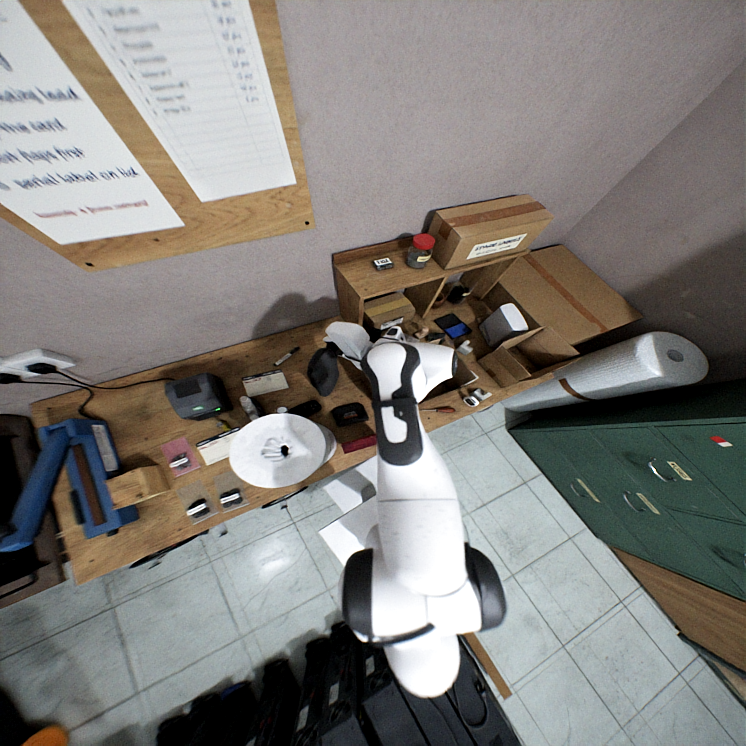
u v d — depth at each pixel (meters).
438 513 0.293
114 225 0.476
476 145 0.621
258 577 1.423
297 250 0.713
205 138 0.411
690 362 1.003
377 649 1.168
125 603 1.328
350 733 0.911
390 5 0.361
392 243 0.812
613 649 1.457
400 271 0.818
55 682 1.200
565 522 1.691
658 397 1.210
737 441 0.778
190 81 0.350
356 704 0.981
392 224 0.760
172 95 0.355
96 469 0.763
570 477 1.544
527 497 1.728
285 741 1.025
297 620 1.370
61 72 0.305
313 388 1.002
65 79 0.311
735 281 0.908
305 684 1.172
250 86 0.376
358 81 0.425
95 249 0.502
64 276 0.536
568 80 0.559
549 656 1.417
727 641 1.228
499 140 0.633
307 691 1.129
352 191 0.609
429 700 0.951
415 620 0.288
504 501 1.704
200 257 0.617
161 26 0.302
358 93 0.440
